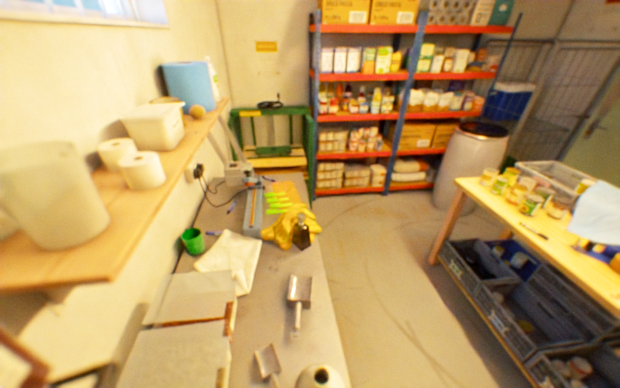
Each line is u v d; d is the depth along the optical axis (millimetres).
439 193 2745
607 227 1209
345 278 2029
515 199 1445
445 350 1570
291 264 1032
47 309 483
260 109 2453
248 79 2572
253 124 2769
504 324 1469
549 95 2836
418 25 2085
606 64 2336
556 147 2799
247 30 2339
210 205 1383
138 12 1026
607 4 2302
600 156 2269
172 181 586
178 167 642
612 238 1173
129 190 547
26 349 251
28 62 477
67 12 733
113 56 733
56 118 530
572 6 2569
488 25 2219
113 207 494
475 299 1674
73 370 532
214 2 2150
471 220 2672
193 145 769
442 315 1765
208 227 1226
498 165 2423
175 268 1057
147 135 689
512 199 1455
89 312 585
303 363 722
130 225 448
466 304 1838
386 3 2020
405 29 2091
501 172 2858
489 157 2297
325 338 782
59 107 539
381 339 1624
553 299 1569
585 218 1284
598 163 2289
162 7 1105
